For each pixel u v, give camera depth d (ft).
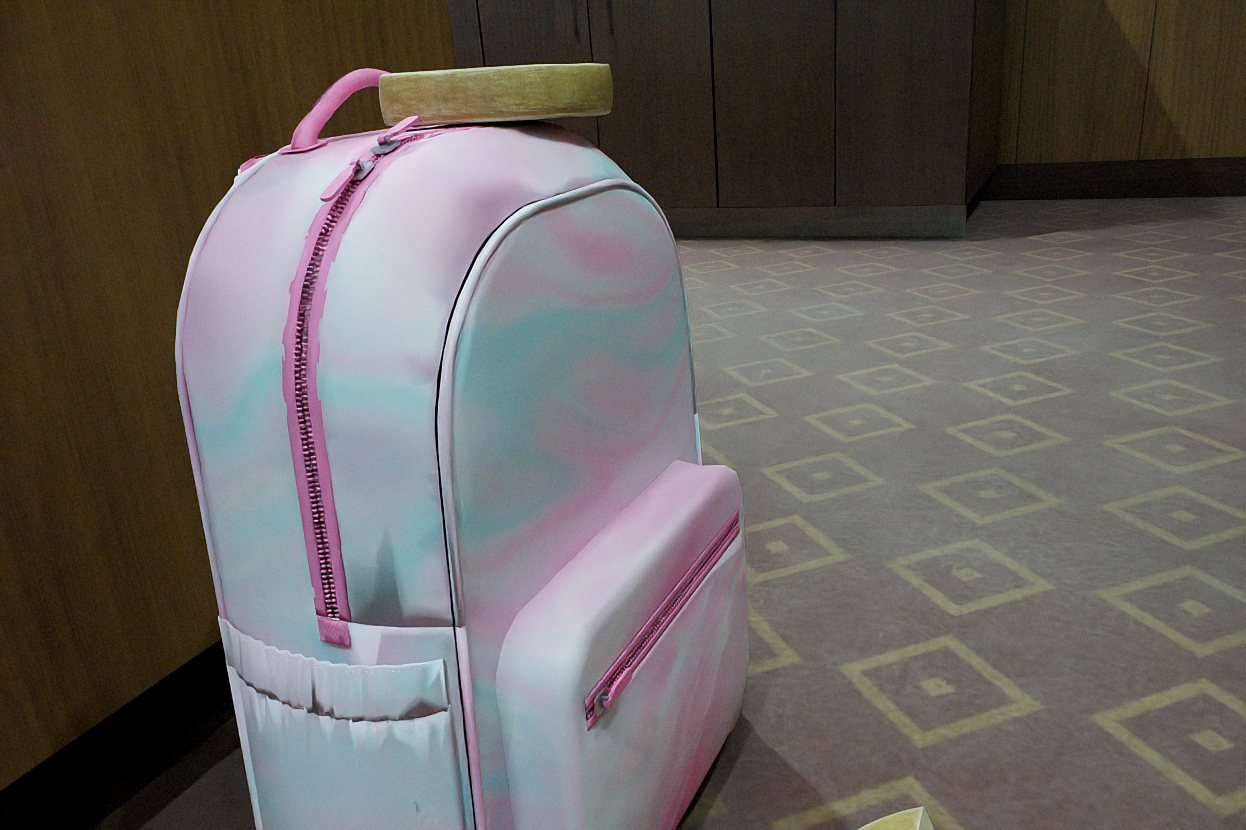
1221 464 3.551
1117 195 8.768
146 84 2.020
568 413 1.658
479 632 1.496
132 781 2.375
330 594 1.494
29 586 1.884
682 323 2.098
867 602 2.862
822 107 7.584
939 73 7.157
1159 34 8.236
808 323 5.728
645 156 8.335
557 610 1.594
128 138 1.992
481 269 1.412
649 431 1.995
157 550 2.135
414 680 1.458
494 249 1.439
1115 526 3.179
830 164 7.707
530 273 1.522
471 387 1.410
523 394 1.525
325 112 1.650
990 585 2.900
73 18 1.872
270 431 1.446
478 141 1.592
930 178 7.431
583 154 1.772
